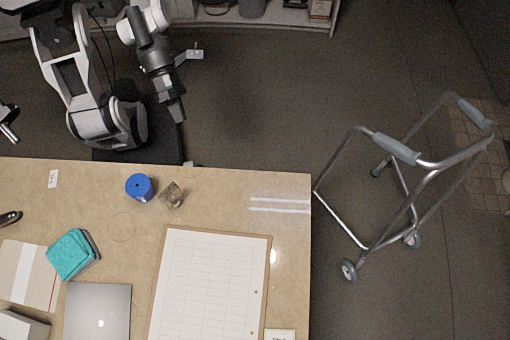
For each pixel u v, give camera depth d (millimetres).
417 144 1685
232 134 1705
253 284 591
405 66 1961
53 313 556
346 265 1292
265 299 578
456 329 1244
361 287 1351
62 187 682
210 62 1951
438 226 1471
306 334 551
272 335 547
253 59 1960
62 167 706
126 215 654
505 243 1419
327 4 1869
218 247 622
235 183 688
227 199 671
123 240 629
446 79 1923
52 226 639
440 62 1997
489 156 1657
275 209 662
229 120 1746
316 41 2046
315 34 2080
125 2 2118
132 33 659
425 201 1532
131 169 703
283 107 1787
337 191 1559
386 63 1967
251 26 2094
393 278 1364
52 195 673
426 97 1843
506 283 1325
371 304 1316
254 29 2098
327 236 1458
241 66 1932
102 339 534
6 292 568
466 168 850
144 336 543
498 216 1488
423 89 1873
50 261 587
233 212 659
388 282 1357
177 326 554
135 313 565
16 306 556
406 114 1778
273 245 628
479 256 1395
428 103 1821
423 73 1938
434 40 2106
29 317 548
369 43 2053
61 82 871
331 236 1458
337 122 1743
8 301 559
